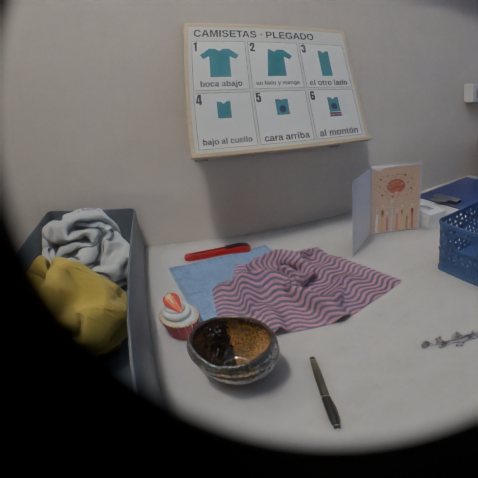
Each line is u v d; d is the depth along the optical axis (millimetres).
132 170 618
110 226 492
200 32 679
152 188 644
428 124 1108
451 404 215
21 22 429
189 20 681
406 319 416
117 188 596
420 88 1080
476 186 1082
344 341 372
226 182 744
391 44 1005
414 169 769
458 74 1197
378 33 976
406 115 1048
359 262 626
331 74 823
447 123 1167
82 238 417
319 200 885
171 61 665
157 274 512
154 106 647
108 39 576
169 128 668
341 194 924
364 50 949
